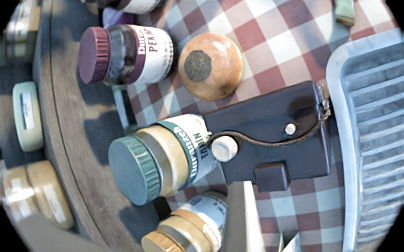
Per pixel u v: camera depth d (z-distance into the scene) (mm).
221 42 211
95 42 179
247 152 156
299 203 213
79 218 257
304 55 182
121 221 311
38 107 315
